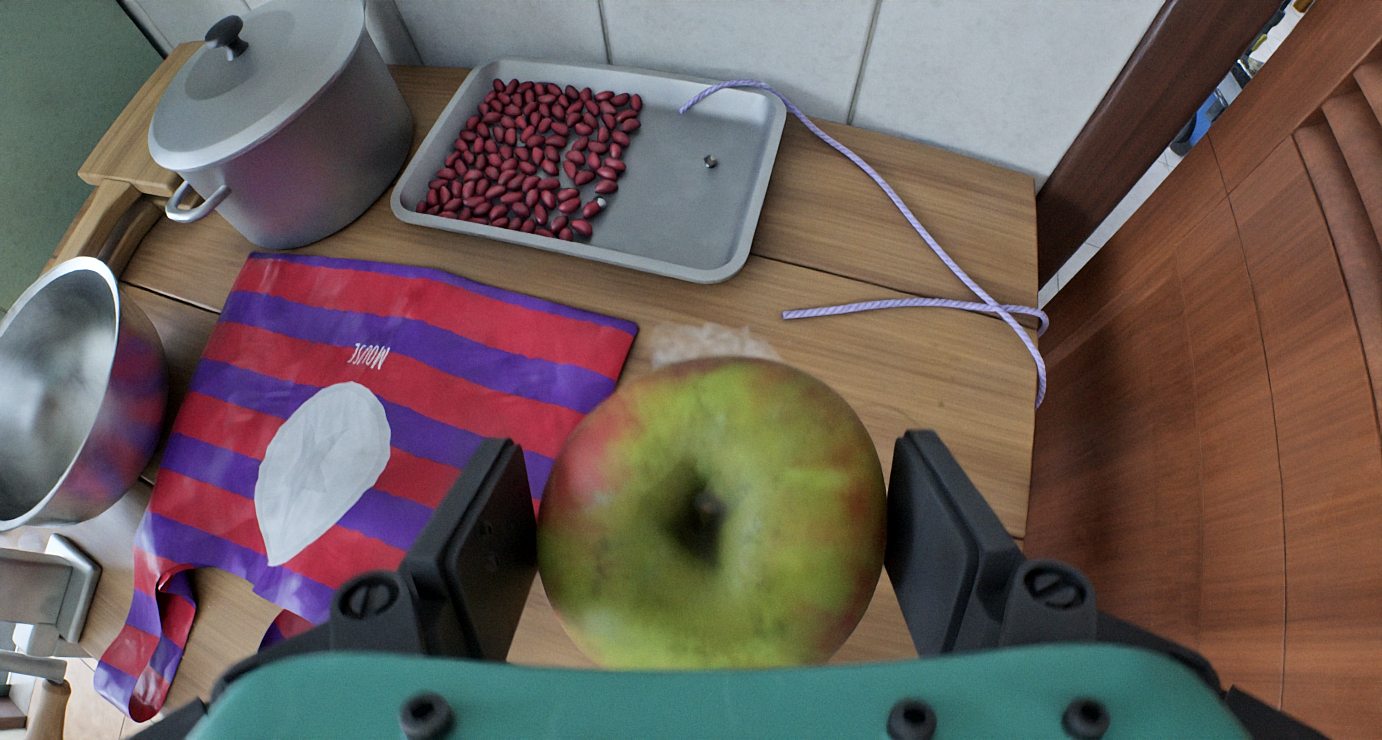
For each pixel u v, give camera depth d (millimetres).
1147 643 63
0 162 366
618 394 113
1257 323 242
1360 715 129
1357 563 153
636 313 366
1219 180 283
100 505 277
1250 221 253
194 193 409
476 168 416
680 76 413
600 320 358
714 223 387
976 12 312
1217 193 284
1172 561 283
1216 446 263
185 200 407
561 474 107
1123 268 395
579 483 102
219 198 317
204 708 60
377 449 308
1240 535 229
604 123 420
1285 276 223
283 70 304
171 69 443
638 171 407
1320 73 192
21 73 357
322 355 360
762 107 409
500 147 413
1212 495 258
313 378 353
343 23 326
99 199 378
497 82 440
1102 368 409
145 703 270
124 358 277
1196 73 273
